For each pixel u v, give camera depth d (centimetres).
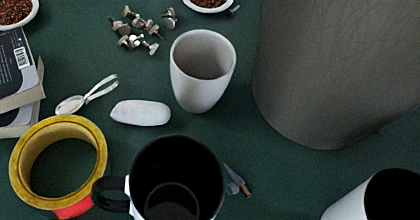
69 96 49.4
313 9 30.5
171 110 48.3
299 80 37.1
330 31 30.2
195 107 45.3
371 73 30.3
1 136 44.6
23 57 46.0
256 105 49.2
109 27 57.9
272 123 46.4
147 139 45.6
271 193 41.7
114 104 48.7
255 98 48.8
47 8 60.3
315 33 31.7
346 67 31.4
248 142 45.7
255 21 59.6
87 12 60.0
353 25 28.1
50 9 60.2
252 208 40.6
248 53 55.1
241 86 51.2
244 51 55.4
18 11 56.3
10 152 44.0
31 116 44.2
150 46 53.5
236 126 47.1
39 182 41.8
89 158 43.8
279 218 39.9
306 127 41.6
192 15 60.2
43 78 51.2
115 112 45.2
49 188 41.4
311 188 42.1
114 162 43.6
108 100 49.1
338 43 30.3
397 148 45.5
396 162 44.3
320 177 43.0
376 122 36.7
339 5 28.0
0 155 43.7
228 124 47.2
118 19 59.1
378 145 45.8
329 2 28.6
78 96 47.7
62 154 44.0
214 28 58.4
